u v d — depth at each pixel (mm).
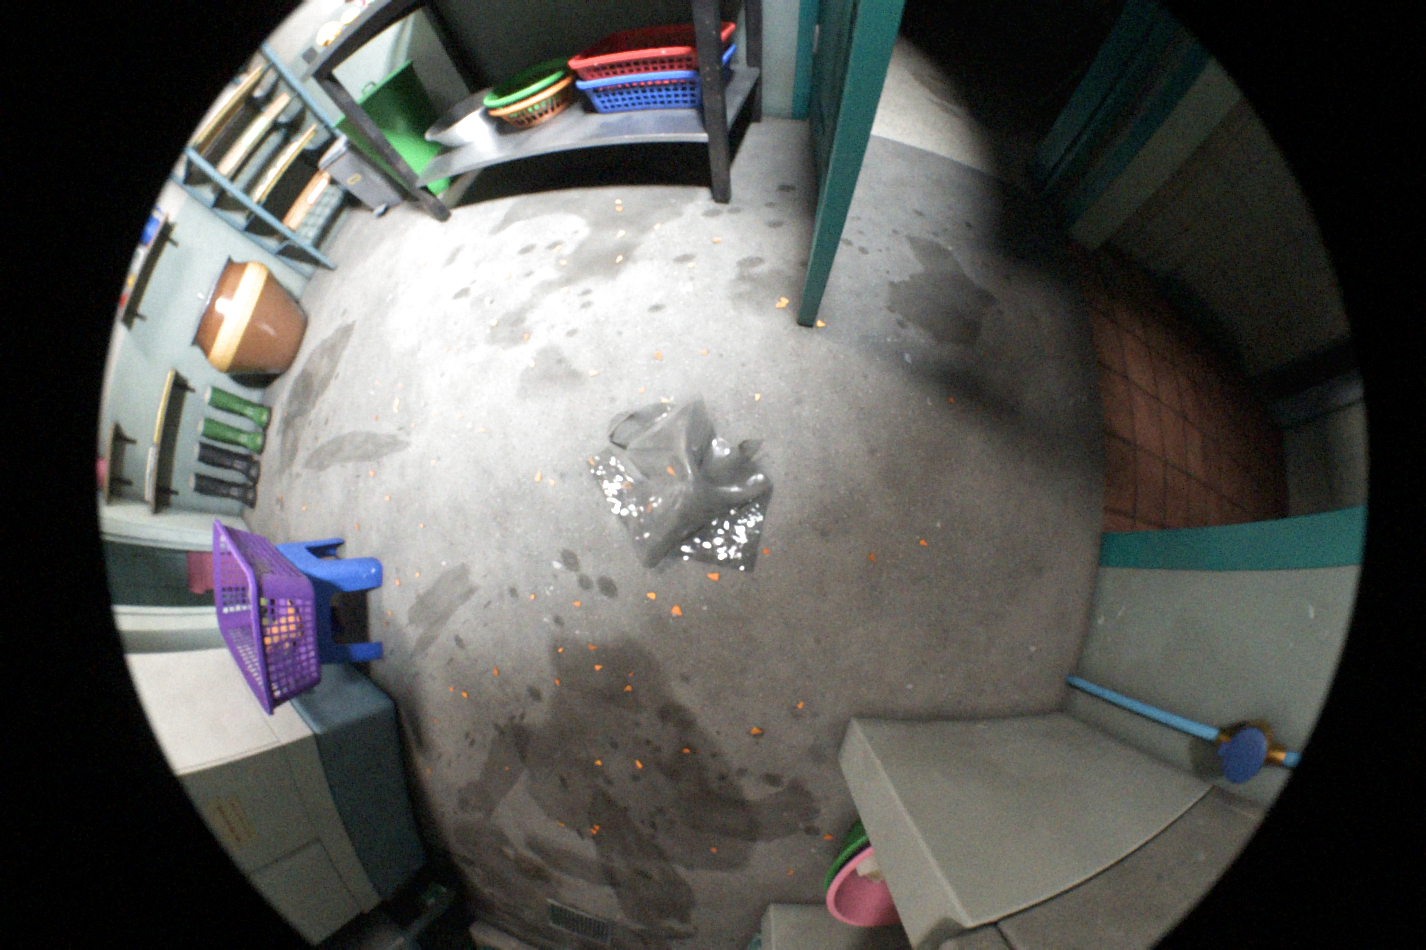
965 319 670
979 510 607
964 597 583
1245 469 543
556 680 586
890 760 407
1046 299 675
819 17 444
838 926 379
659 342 683
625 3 411
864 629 585
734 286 697
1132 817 126
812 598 599
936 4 1373
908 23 1088
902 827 271
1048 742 395
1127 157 341
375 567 615
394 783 478
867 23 135
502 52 497
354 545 649
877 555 605
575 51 560
